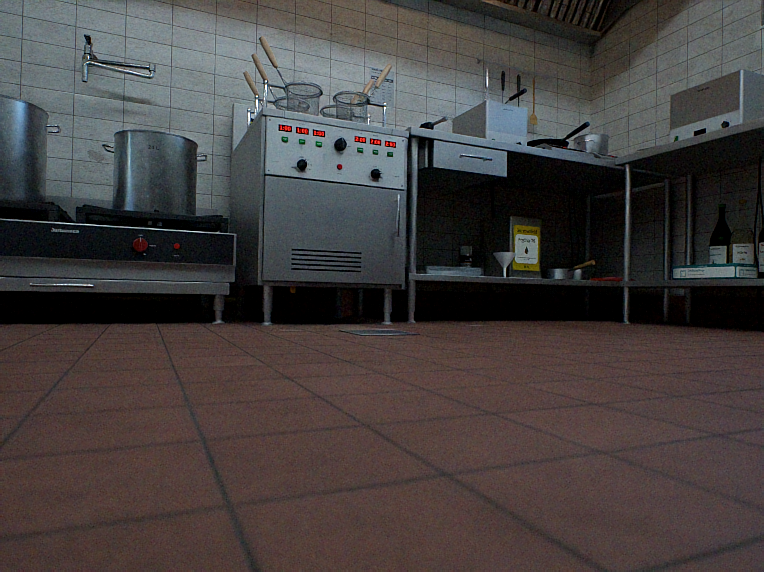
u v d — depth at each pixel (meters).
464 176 2.561
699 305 2.924
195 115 2.593
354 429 0.499
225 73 2.653
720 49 2.858
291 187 1.970
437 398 0.656
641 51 3.316
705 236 2.909
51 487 0.339
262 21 2.732
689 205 2.924
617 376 0.871
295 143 1.977
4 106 1.818
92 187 2.406
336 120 2.045
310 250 2.000
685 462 0.418
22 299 2.252
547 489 0.353
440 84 3.177
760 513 0.321
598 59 3.632
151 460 0.396
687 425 0.541
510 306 3.381
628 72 3.402
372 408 0.591
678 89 3.079
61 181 2.356
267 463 0.395
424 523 0.297
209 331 1.642
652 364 1.041
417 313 3.098
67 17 2.367
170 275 1.933
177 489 0.340
